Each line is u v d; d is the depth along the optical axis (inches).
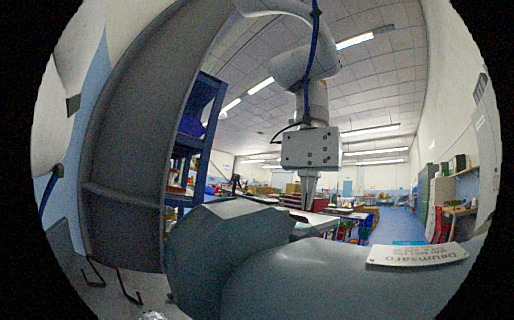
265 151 488.71
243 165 675.32
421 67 66.19
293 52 8.73
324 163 9.36
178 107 18.30
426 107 102.16
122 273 4.80
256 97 189.25
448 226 27.42
